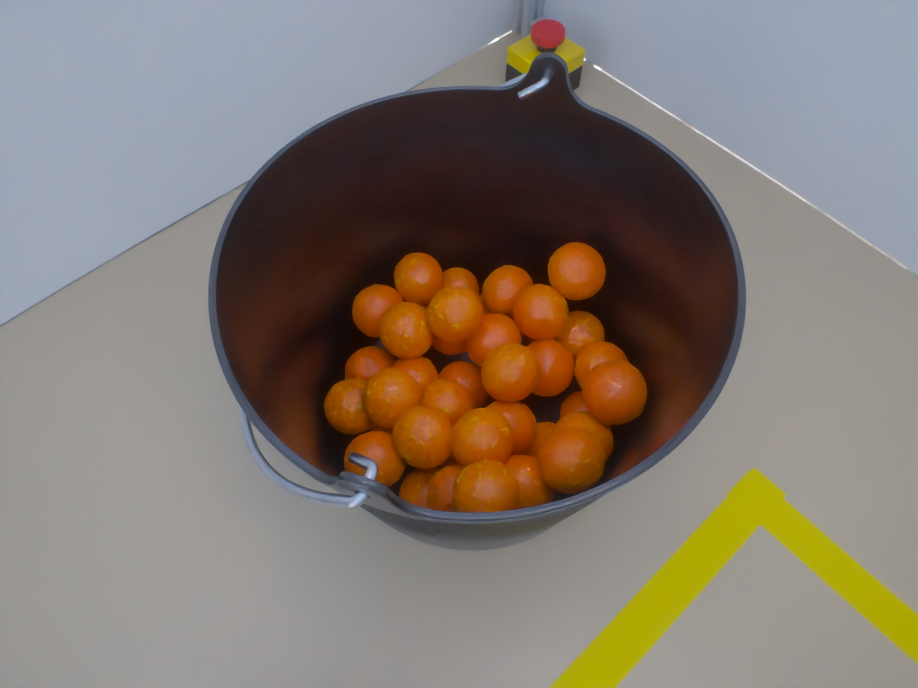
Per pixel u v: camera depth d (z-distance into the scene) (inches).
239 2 23.97
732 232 16.32
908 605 20.04
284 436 15.49
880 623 19.78
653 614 20.07
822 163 27.04
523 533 17.04
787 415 23.45
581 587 20.52
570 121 19.60
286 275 19.44
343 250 21.59
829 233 27.76
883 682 18.97
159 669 19.43
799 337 25.12
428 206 22.46
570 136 19.94
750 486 22.11
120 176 25.35
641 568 20.79
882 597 20.17
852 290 26.22
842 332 25.21
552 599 20.35
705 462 22.58
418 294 22.55
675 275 18.66
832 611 20.00
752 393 23.92
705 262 17.32
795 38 24.82
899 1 21.47
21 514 21.93
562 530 21.43
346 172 20.04
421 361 21.87
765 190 29.07
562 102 19.25
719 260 16.66
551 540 21.27
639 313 20.77
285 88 27.90
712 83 28.93
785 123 27.30
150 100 24.14
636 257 20.33
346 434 21.64
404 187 21.57
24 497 22.24
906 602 20.09
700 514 21.66
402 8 29.33
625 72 32.41
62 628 20.03
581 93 32.61
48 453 23.07
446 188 22.07
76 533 21.58
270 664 19.50
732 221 28.17
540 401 23.66
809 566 20.72
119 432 23.47
